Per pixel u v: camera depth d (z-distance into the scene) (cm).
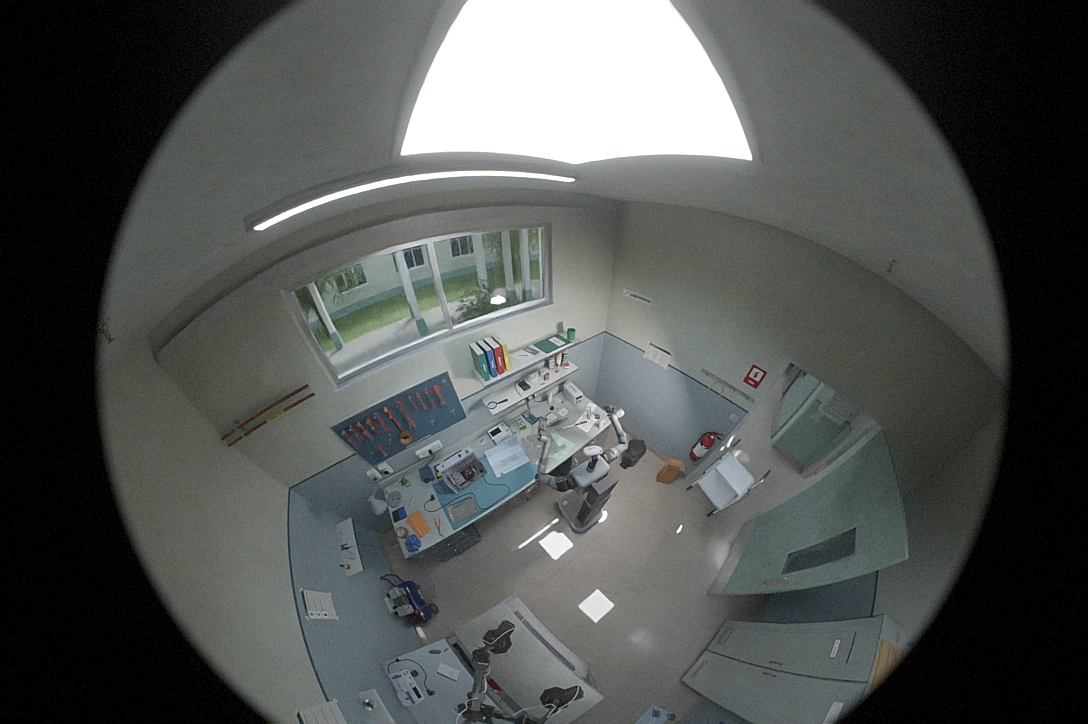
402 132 19.1
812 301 83.0
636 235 174.6
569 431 215.0
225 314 32.5
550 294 183.3
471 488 164.6
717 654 57.2
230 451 41.5
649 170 56.4
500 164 52.9
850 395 71.2
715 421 186.3
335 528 111.9
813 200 24.1
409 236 90.8
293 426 81.5
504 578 161.9
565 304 197.1
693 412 205.8
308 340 78.7
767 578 76.1
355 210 64.5
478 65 8.8
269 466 69.8
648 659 82.2
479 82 12.0
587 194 142.9
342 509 128.6
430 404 153.1
